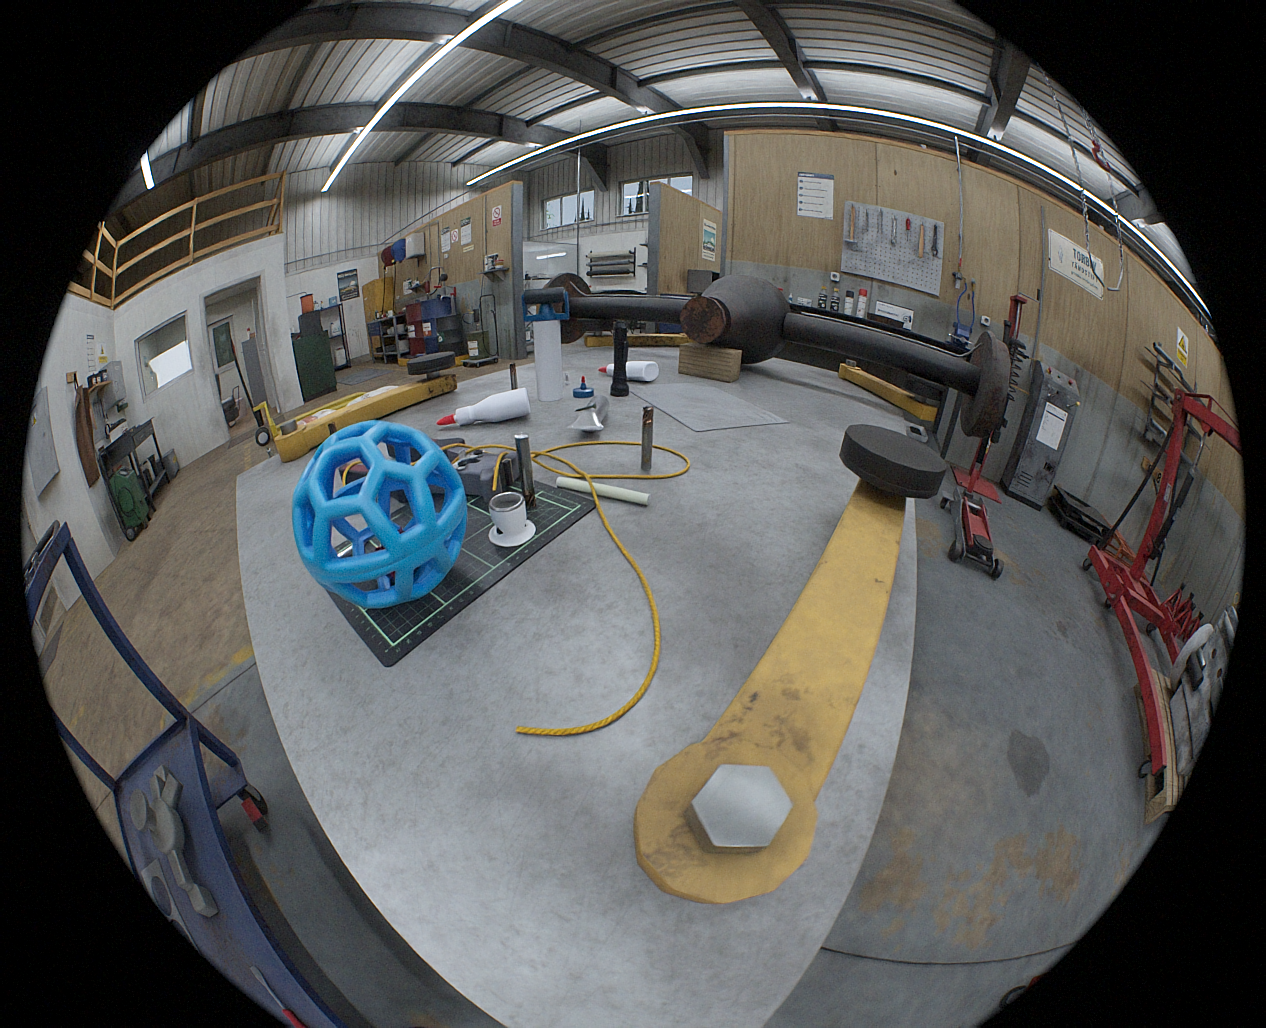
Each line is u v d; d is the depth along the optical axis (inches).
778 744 5.32
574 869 4.68
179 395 81.65
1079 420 55.00
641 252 291.89
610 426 21.83
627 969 3.02
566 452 18.64
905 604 10.02
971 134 54.65
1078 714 21.55
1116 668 23.17
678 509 14.40
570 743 6.89
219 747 14.93
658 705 7.73
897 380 93.74
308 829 17.56
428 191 230.00
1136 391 32.07
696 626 9.66
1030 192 31.18
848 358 100.41
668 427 21.89
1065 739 19.90
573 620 9.76
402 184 205.77
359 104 77.97
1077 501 62.58
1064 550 53.67
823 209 79.50
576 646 9.05
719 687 8.10
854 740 6.61
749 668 8.51
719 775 4.20
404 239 187.39
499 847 4.87
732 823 3.62
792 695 6.10
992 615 40.79
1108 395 42.85
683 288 197.77
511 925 3.58
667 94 140.69
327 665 7.60
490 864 4.55
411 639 8.68
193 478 81.58
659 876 3.60
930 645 38.15
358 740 6.12
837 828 5.00
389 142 145.80
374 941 10.90
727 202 94.56
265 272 98.77
